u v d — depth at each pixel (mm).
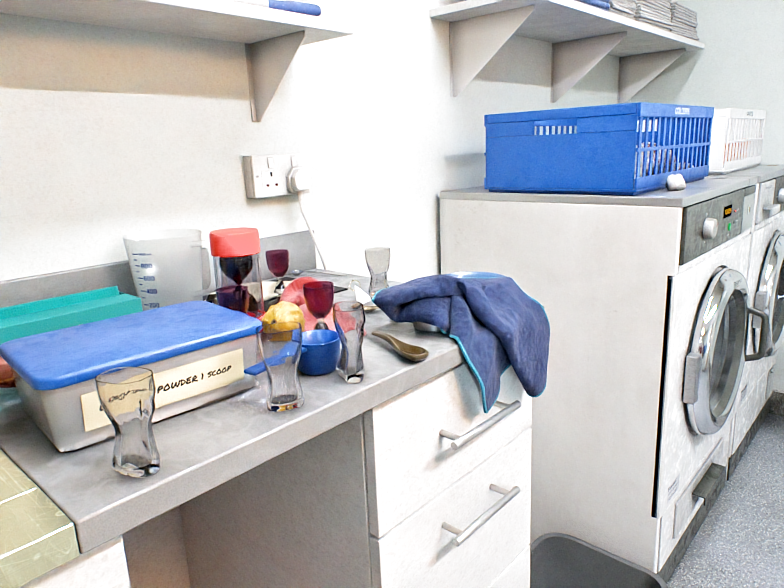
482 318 840
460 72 1645
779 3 2216
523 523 1065
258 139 1217
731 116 1798
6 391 706
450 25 1628
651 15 1993
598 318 1410
